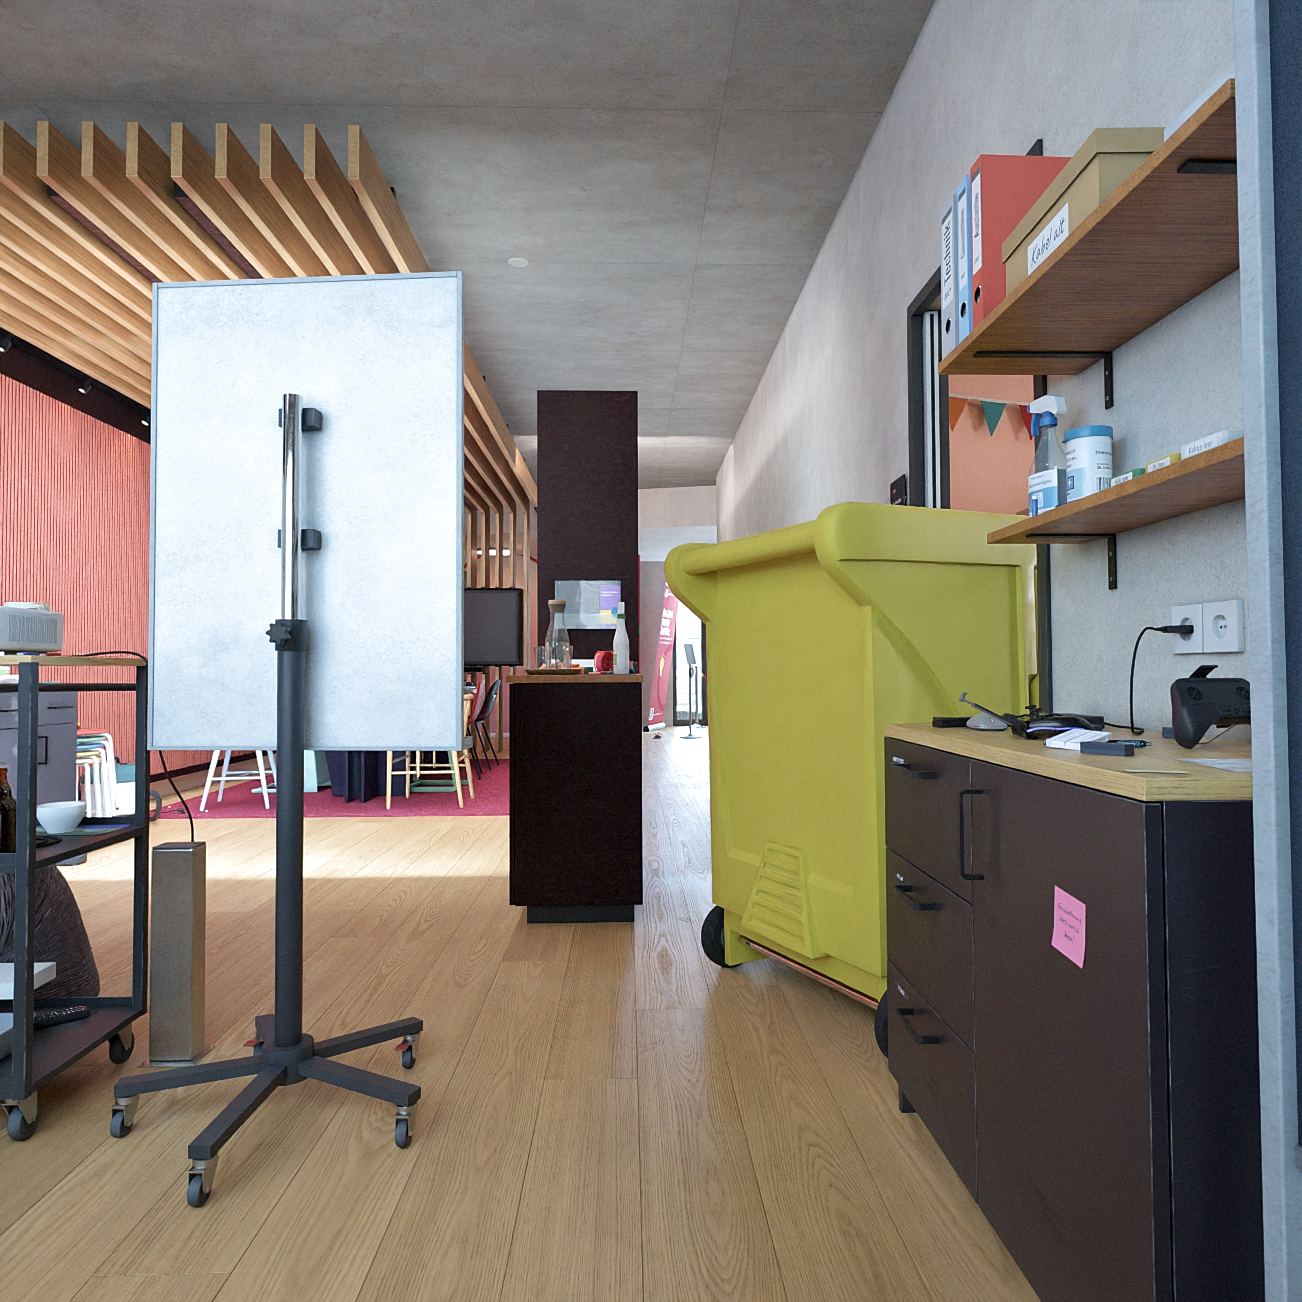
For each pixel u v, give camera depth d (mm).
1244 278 897
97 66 3048
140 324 4697
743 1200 1544
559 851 3225
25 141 3329
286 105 3263
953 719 1748
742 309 5131
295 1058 1819
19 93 3188
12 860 1718
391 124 3380
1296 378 849
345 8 2788
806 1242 1430
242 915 3370
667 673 14026
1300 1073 847
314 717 1933
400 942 3024
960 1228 1464
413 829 5187
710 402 6912
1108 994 1008
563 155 3589
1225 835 938
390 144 3508
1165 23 1589
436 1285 1334
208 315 1977
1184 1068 930
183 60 3021
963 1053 1445
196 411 1973
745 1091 1943
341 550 1939
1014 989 1253
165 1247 1426
